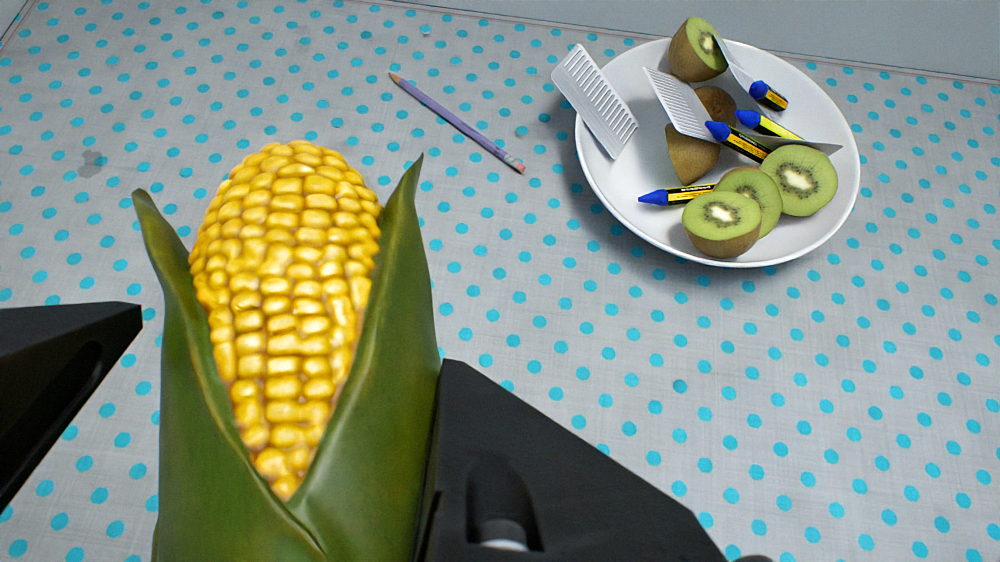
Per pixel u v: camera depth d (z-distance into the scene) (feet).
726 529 1.297
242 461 0.290
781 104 1.634
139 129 1.670
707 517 1.306
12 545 1.215
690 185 1.653
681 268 1.567
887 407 1.433
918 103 1.860
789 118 1.714
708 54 1.597
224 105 1.721
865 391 1.448
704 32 1.633
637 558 0.193
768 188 1.458
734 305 1.529
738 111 1.410
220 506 0.290
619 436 1.371
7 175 1.585
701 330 1.495
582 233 1.598
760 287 1.555
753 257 1.488
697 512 1.309
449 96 1.777
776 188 1.455
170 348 0.329
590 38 1.909
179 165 1.626
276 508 0.284
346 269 0.350
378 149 1.682
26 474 0.270
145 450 1.307
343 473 0.302
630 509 0.226
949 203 1.701
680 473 1.343
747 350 1.478
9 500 0.261
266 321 0.326
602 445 1.361
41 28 1.811
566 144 1.723
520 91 1.799
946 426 1.420
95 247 1.509
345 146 1.681
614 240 1.594
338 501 0.298
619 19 1.891
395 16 1.907
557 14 1.903
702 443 1.374
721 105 1.612
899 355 1.493
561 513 0.211
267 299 0.329
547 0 1.861
